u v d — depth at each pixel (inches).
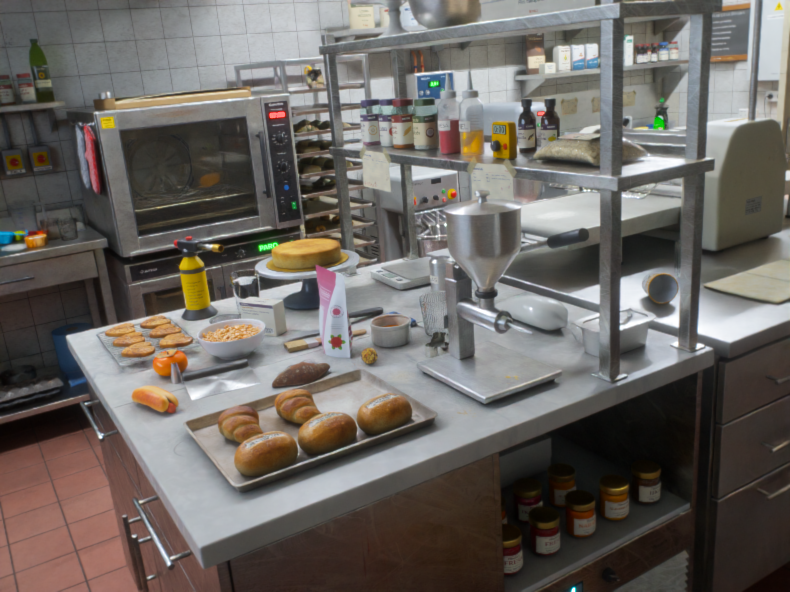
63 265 130.25
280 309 76.00
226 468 50.94
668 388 68.13
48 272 129.24
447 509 53.05
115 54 148.88
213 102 129.94
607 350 59.13
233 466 51.13
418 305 81.89
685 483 68.90
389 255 178.81
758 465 74.03
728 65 210.15
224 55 159.92
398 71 93.13
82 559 102.26
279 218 140.94
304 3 166.48
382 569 51.13
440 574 54.09
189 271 82.11
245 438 53.30
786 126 167.43
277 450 49.55
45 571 100.34
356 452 51.74
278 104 136.00
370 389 61.49
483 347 66.17
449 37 67.26
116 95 150.59
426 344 67.91
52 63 143.48
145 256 134.39
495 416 55.23
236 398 62.06
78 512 113.72
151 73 153.13
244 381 65.00
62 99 145.73
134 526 74.82
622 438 74.65
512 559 60.46
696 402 65.77
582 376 60.74
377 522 50.01
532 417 54.61
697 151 59.16
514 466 73.67
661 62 212.45
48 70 139.16
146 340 75.17
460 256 56.99
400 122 82.33
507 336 70.72
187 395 63.47
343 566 49.33
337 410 58.21
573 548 63.86
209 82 159.51
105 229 136.43
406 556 52.01
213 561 43.30
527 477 75.02
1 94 135.77
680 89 225.06
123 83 150.77
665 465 70.52
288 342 72.42
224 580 44.96
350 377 63.46
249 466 48.98
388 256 178.95
